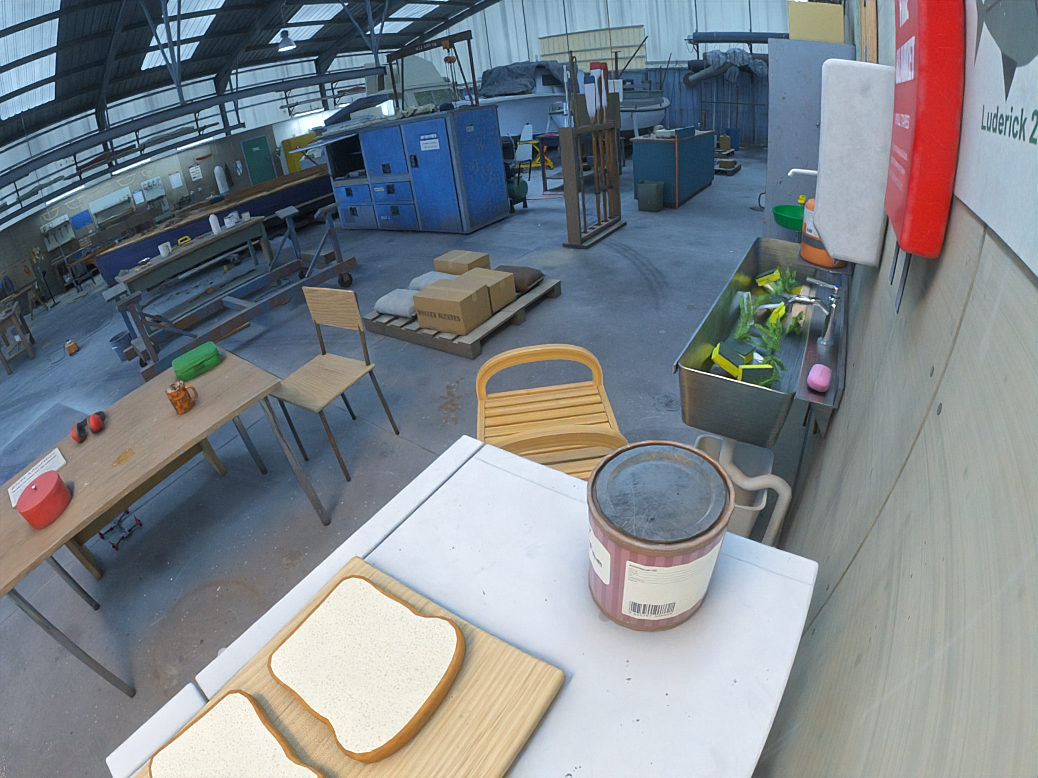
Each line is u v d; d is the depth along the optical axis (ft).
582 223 17.593
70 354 14.518
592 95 13.553
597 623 0.976
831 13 5.315
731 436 3.712
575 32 40.571
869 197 1.972
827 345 3.604
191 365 5.351
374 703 0.768
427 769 0.687
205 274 20.339
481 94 34.198
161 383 5.455
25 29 12.124
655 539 0.779
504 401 4.331
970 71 0.637
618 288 12.012
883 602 0.817
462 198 16.907
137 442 4.314
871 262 2.138
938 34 0.655
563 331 10.352
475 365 9.563
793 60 5.781
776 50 5.844
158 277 12.282
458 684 0.836
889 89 1.612
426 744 0.730
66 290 29.880
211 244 13.553
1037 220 0.411
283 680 0.804
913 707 0.459
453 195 16.971
